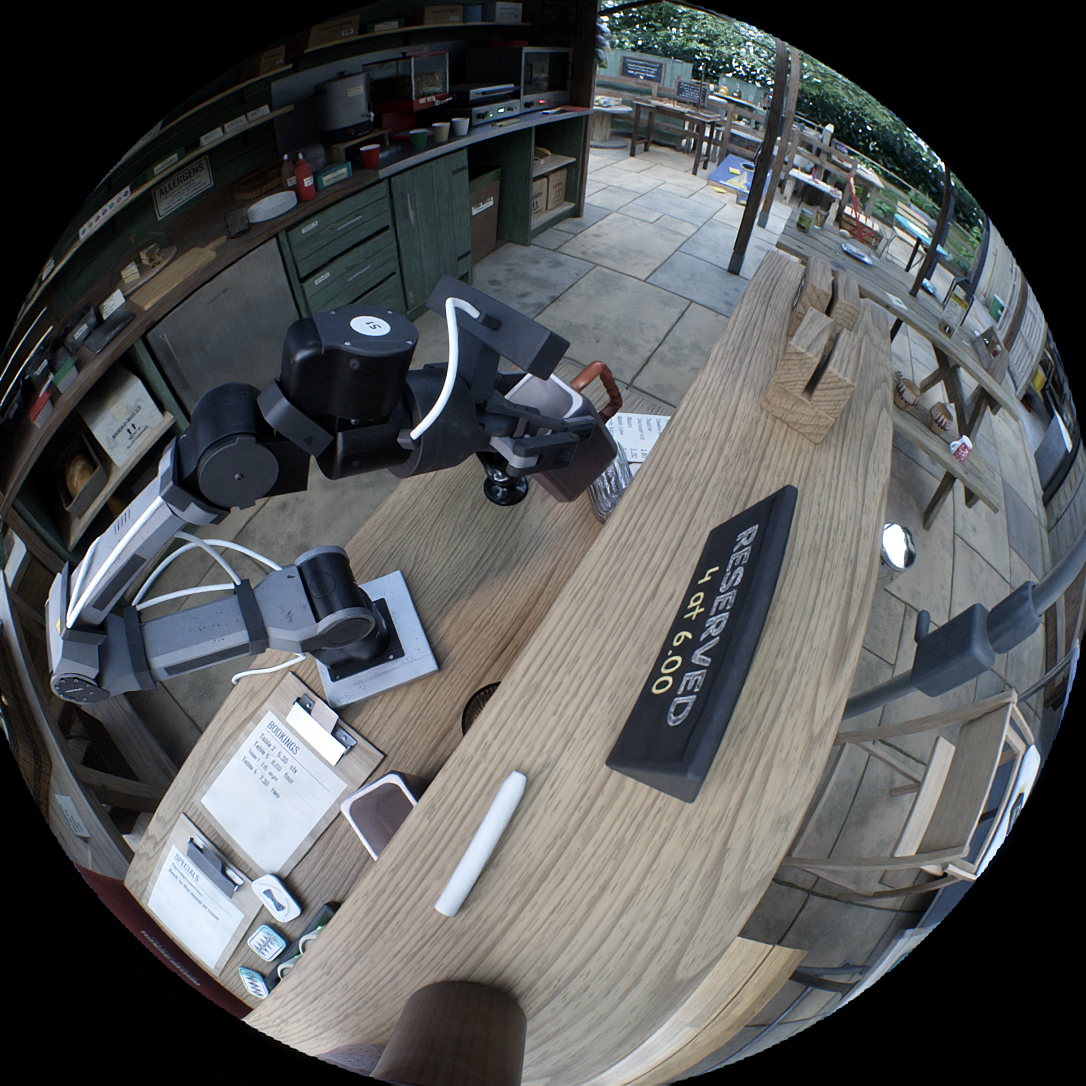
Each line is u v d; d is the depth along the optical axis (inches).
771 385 11.71
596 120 151.95
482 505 26.52
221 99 34.88
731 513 10.75
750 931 40.67
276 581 16.65
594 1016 5.48
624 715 8.56
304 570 17.29
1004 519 72.79
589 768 8.08
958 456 55.10
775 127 65.72
